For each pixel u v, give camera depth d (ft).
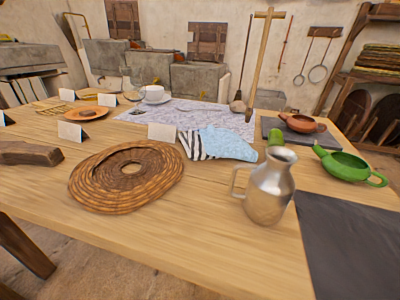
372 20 5.463
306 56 6.535
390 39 5.848
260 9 6.373
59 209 0.958
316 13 6.021
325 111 7.525
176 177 1.160
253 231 0.895
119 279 2.804
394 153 6.178
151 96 2.391
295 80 7.115
